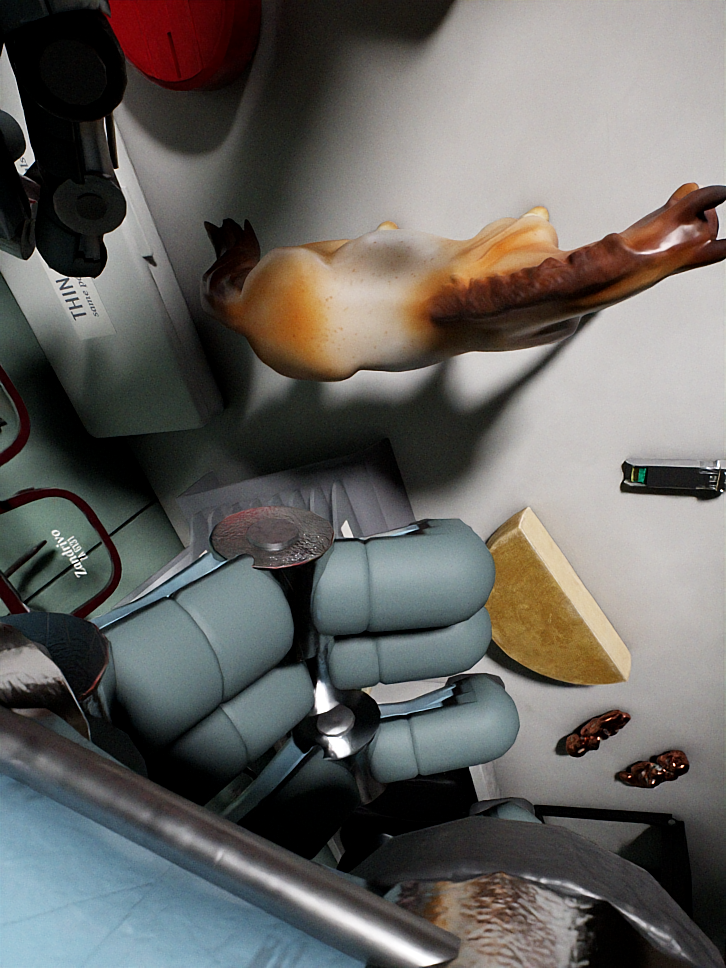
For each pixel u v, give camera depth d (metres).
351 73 0.277
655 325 0.303
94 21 0.127
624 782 0.525
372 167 0.298
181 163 0.324
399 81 0.274
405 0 0.256
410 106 0.278
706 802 0.508
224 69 0.274
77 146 0.149
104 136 0.153
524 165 0.279
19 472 0.388
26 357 0.393
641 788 0.523
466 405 0.358
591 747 0.481
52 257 0.177
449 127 0.278
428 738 0.100
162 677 0.061
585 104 0.259
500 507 0.394
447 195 0.295
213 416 0.399
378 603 0.078
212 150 0.315
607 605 0.416
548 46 0.251
